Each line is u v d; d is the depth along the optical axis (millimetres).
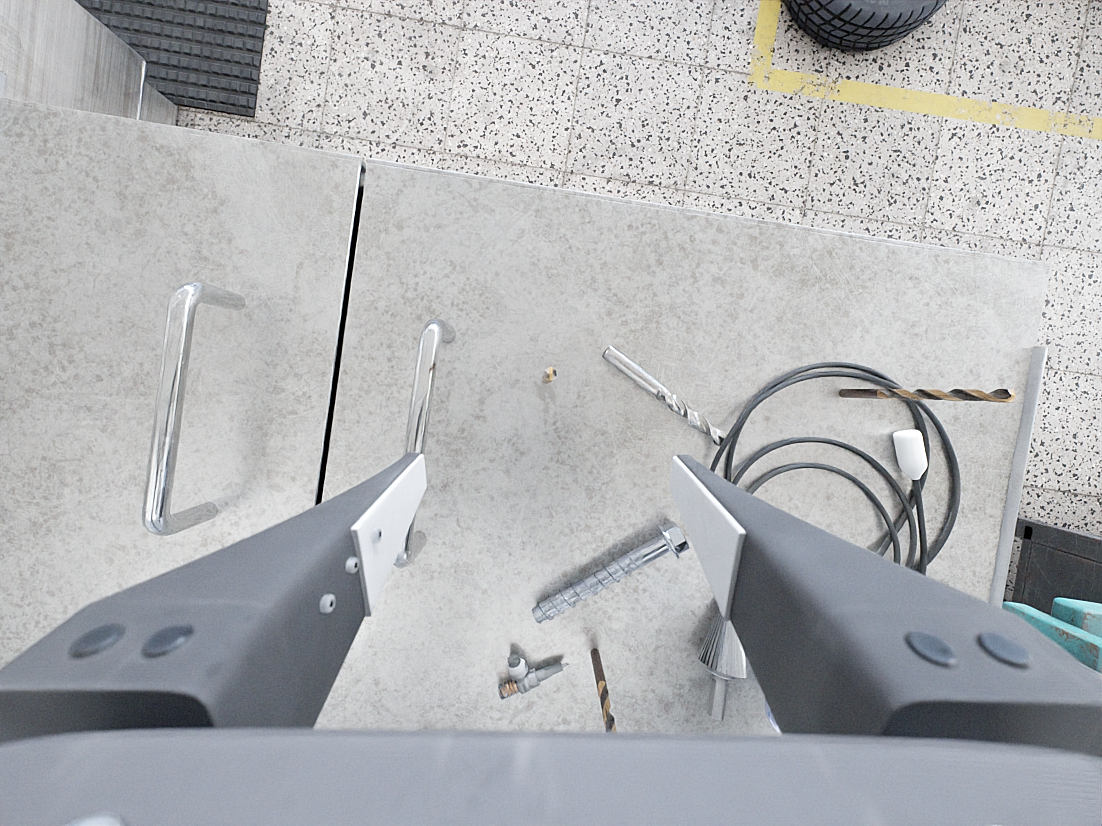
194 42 1008
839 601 57
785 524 79
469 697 287
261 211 276
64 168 273
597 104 1028
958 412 286
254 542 72
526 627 286
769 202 1040
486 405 281
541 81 1024
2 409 277
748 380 283
